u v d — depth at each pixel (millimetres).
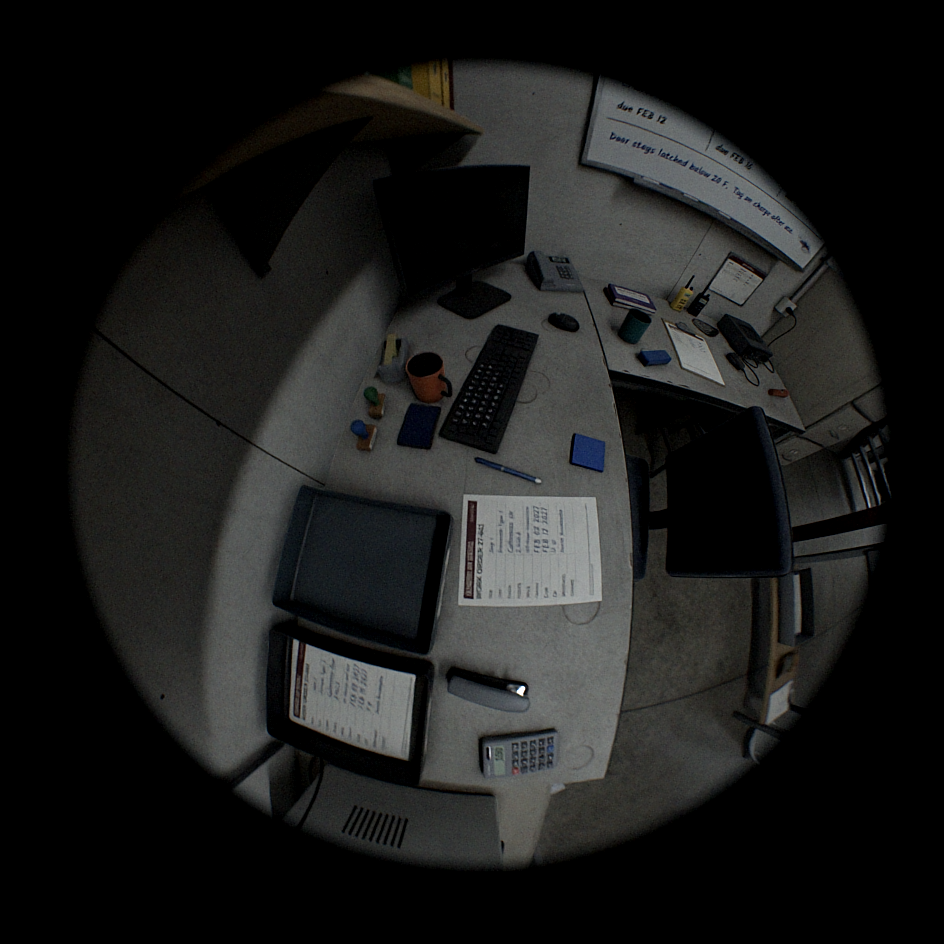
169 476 173
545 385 585
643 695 811
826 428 533
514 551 436
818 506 1163
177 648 144
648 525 719
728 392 620
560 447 519
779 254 382
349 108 59
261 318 276
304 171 128
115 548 98
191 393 192
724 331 753
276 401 354
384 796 226
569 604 398
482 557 432
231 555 268
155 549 148
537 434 531
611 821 458
